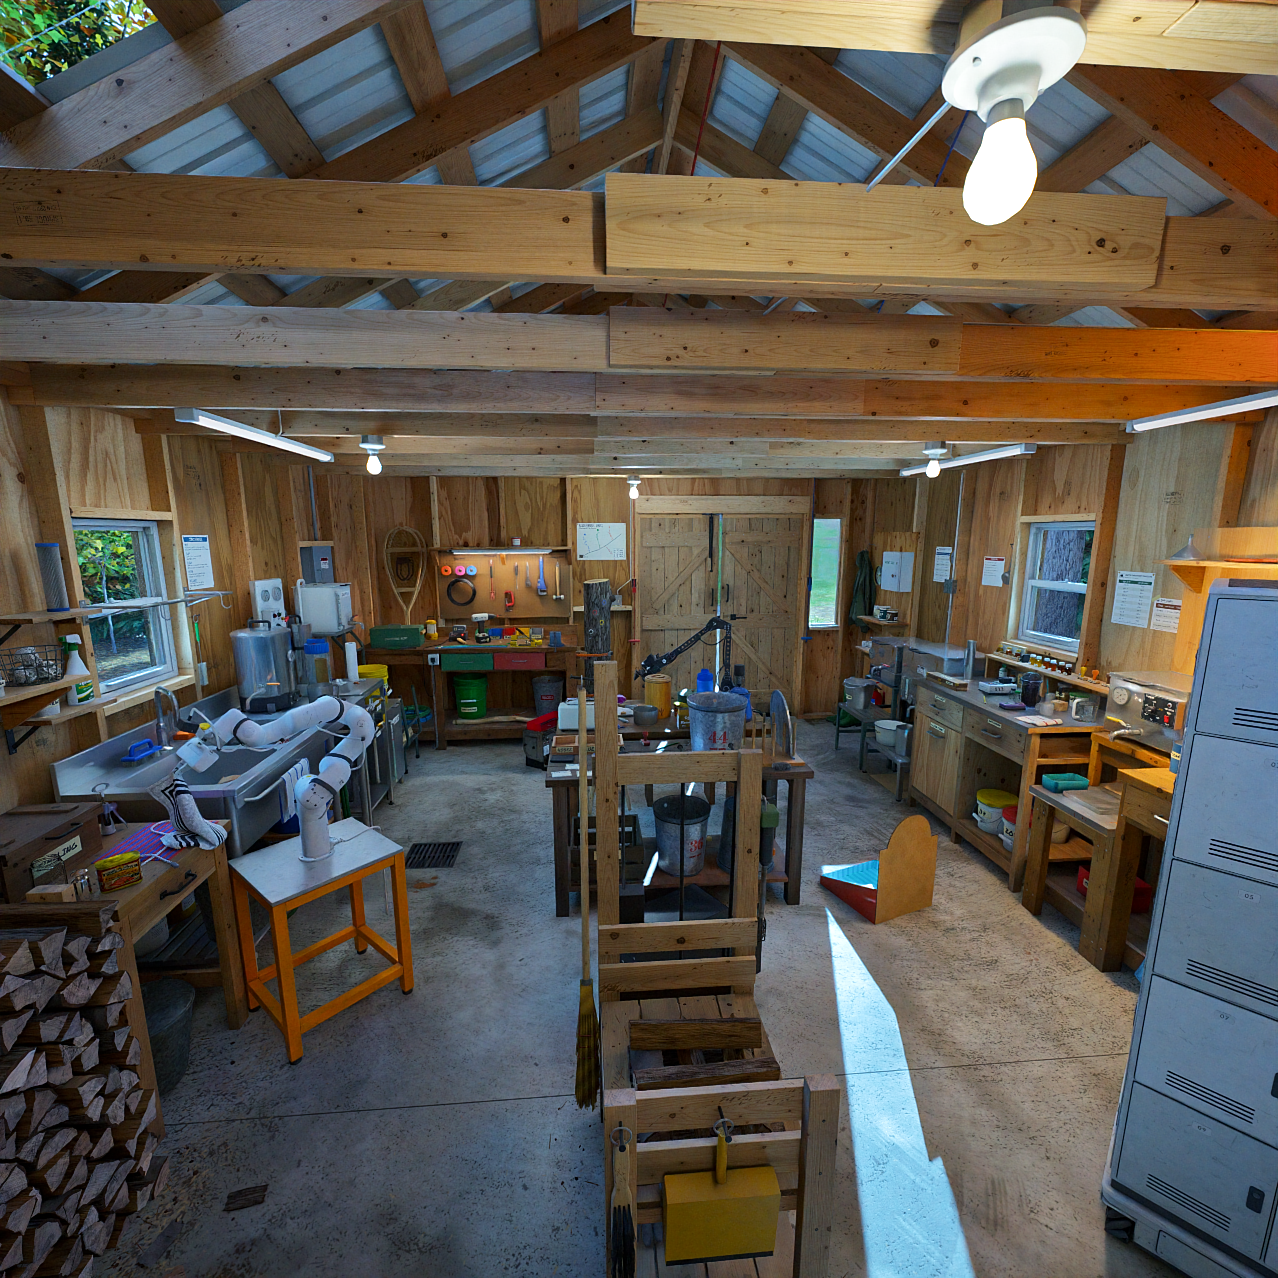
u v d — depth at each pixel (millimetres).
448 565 5604
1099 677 3412
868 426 3051
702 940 1813
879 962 2651
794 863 3019
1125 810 2434
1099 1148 1845
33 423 2229
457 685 5464
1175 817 1388
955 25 569
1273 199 1832
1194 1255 1463
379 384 2264
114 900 1578
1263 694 1259
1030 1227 1635
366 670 4405
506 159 2679
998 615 4238
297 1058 2143
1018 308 3030
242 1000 2318
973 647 3899
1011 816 3234
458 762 5007
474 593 5619
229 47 1554
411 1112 1965
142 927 1811
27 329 1600
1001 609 4206
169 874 1886
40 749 2282
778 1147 1293
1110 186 2204
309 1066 2137
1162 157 2018
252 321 1638
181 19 1505
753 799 1764
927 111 2216
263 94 1796
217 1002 2432
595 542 5765
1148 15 559
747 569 5925
